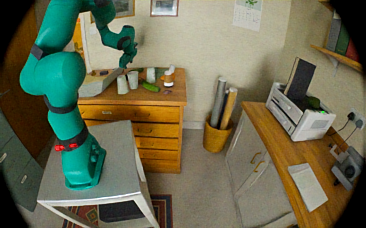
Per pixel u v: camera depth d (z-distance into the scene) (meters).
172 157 1.097
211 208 0.991
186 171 1.299
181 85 0.973
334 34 0.378
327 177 0.384
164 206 0.993
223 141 1.385
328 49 0.455
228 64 1.331
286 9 0.890
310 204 0.306
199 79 1.439
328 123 0.520
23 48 0.782
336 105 0.587
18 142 0.632
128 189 0.371
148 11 1.015
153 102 0.781
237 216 0.832
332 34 0.392
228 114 1.226
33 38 0.887
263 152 0.671
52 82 0.217
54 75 0.211
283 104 0.648
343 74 0.495
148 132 0.896
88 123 0.892
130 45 0.771
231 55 1.271
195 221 0.898
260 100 1.578
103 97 0.797
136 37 1.163
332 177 0.376
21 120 0.907
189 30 1.137
